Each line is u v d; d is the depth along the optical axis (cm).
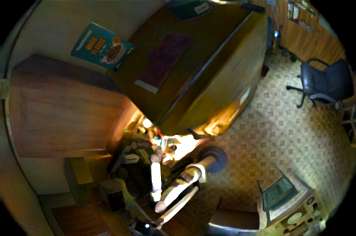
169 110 37.4
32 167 52.0
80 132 50.6
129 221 141.3
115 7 35.0
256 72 57.7
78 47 32.3
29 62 16.1
